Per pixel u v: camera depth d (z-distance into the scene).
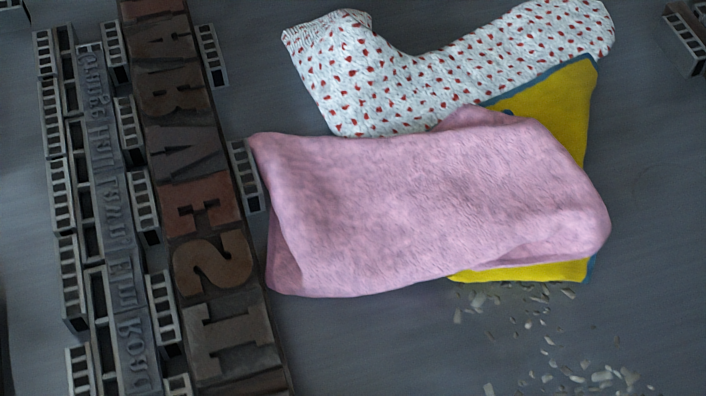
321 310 0.413
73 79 0.489
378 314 0.412
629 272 0.425
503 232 0.406
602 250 0.434
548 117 0.480
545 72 0.497
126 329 0.384
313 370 0.394
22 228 0.445
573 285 0.421
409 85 0.489
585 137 0.468
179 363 0.397
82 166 0.454
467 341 0.403
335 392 0.387
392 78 0.482
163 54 0.491
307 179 0.443
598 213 0.414
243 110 0.495
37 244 0.438
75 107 0.481
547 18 0.526
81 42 0.531
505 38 0.519
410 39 0.531
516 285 0.421
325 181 0.448
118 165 0.442
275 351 0.379
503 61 0.505
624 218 0.446
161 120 0.464
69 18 0.545
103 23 0.514
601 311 0.412
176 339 0.384
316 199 0.435
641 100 0.497
